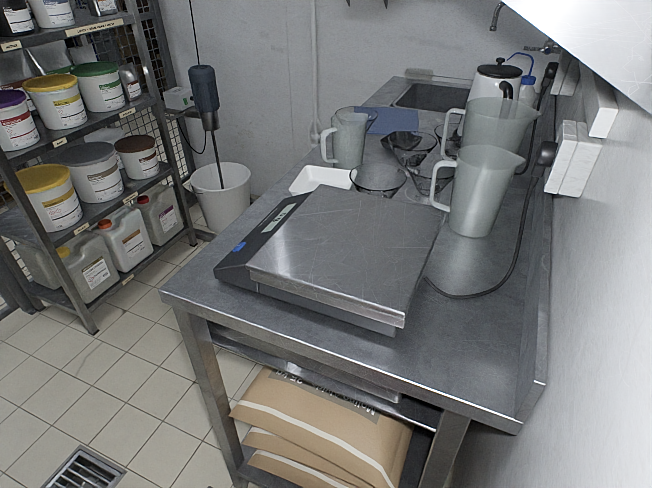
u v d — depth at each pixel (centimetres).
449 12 164.2
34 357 172.9
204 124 209.2
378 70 188.9
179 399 157.1
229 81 225.8
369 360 62.9
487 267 79.9
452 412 61.4
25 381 163.8
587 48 34.5
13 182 135.1
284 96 216.9
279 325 68.6
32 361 171.3
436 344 65.3
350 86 198.8
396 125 136.7
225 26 208.0
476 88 112.3
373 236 73.5
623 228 39.0
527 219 92.8
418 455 123.2
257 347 85.0
